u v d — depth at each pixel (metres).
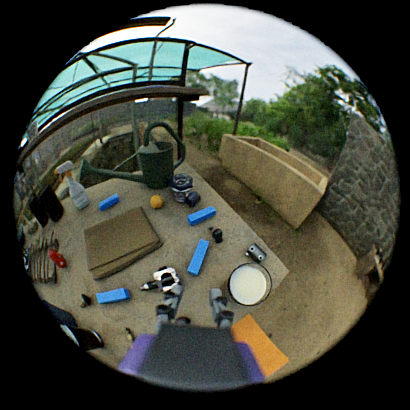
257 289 0.153
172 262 0.280
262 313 0.644
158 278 0.222
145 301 0.188
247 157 1.803
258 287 0.156
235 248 0.330
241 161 1.944
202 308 0.199
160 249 0.302
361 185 0.748
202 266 0.282
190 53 1.046
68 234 0.236
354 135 0.616
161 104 9.942
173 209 0.418
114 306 0.149
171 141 3.652
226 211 0.439
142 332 0.122
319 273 0.851
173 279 0.231
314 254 1.069
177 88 0.272
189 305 0.202
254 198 1.806
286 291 0.779
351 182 0.944
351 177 0.929
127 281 0.213
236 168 2.103
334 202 1.340
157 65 1.618
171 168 0.481
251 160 1.755
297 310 0.585
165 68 1.935
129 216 0.336
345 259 0.880
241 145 1.819
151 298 0.198
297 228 1.396
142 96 0.274
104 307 0.133
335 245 1.127
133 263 0.254
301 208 1.236
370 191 0.569
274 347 0.132
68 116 0.113
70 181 0.258
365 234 0.665
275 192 1.549
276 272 0.271
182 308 0.194
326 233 1.329
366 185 0.641
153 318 0.160
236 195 1.816
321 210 1.622
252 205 1.680
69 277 0.134
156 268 0.259
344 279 0.627
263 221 1.466
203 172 2.226
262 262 0.297
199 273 0.267
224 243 0.340
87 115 5.691
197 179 0.576
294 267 0.972
